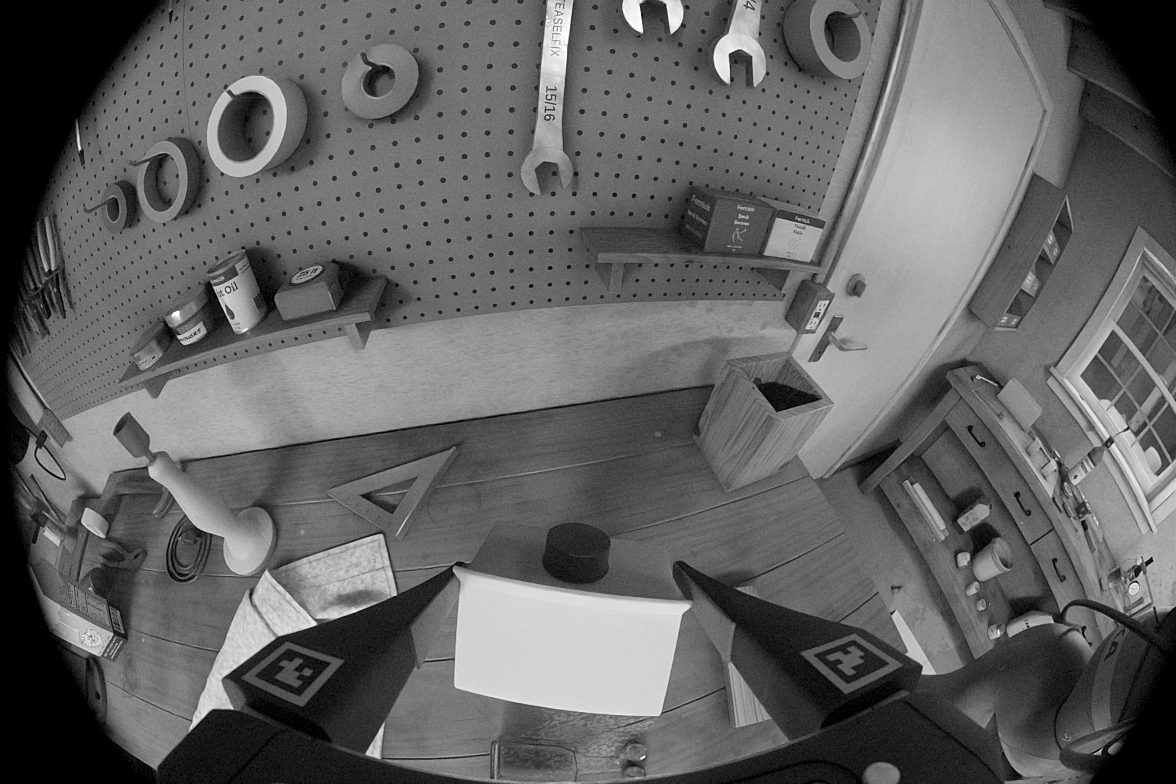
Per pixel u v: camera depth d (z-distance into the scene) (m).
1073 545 0.512
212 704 0.154
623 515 0.533
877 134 0.382
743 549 0.511
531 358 0.576
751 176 0.413
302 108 0.177
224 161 0.147
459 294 0.426
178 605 0.226
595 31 0.235
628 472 0.590
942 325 0.985
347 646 0.055
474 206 0.350
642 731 0.317
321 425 0.515
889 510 1.625
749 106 0.332
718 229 0.383
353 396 0.502
